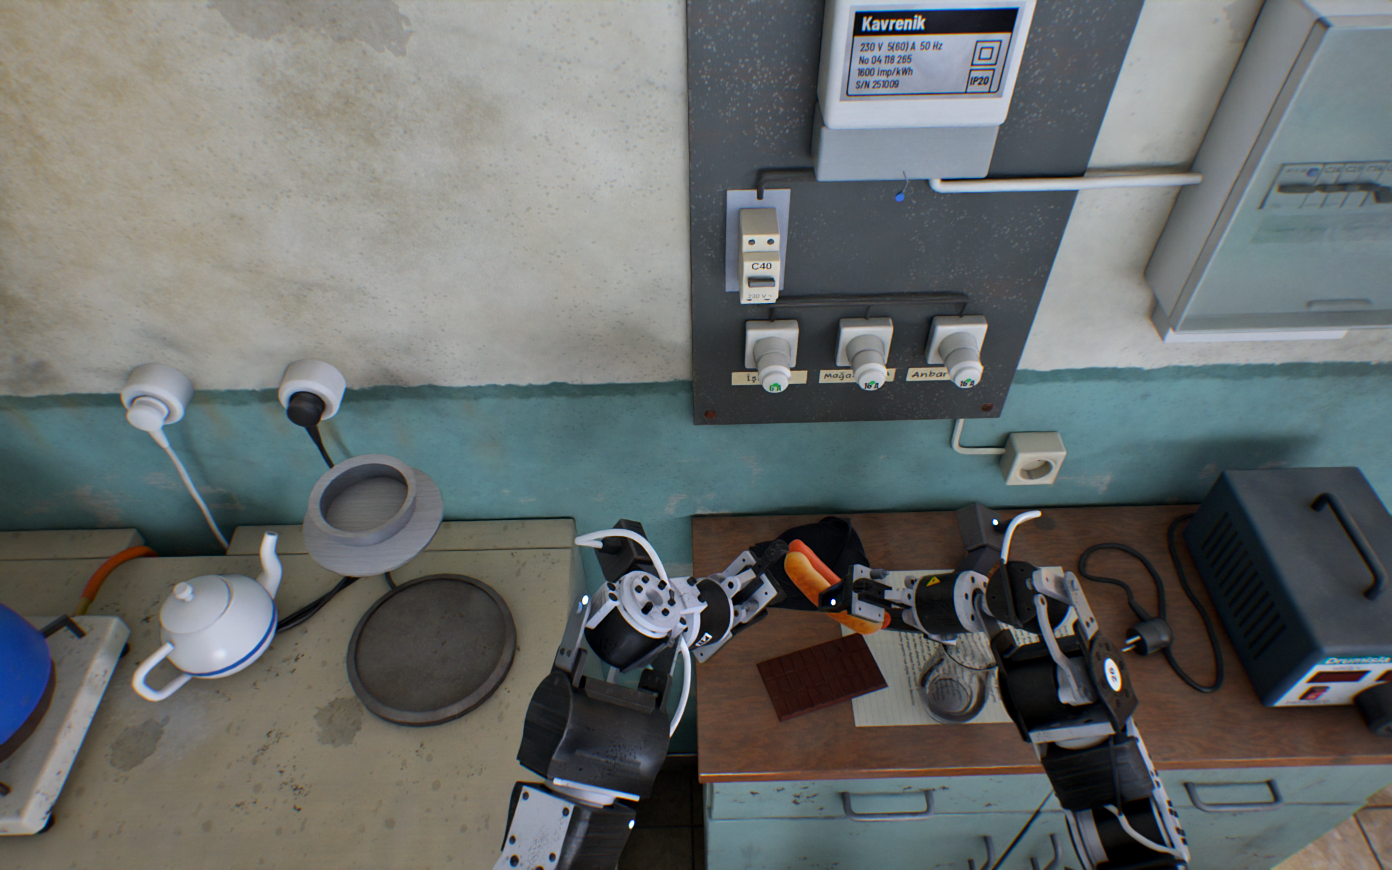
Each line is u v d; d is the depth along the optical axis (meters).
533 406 1.081
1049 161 0.830
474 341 1.003
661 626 0.659
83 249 0.902
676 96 0.793
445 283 0.942
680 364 1.034
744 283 0.853
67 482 1.175
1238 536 1.060
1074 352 1.028
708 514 1.245
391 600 1.140
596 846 0.626
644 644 0.664
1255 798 1.127
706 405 1.065
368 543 0.865
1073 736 0.757
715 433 1.122
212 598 1.032
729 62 0.756
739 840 1.210
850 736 1.026
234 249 0.906
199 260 0.915
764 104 0.785
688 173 0.850
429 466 1.161
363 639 1.103
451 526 1.235
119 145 0.818
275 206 0.869
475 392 1.062
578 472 1.174
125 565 1.203
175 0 0.724
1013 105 0.788
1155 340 1.016
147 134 0.811
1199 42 0.762
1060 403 1.091
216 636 1.029
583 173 0.848
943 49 0.688
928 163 0.776
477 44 0.755
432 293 0.952
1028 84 0.774
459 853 0.949
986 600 0.792
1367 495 1.058
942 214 0.871
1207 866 1.335
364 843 0.957
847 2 0.661
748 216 0.852
